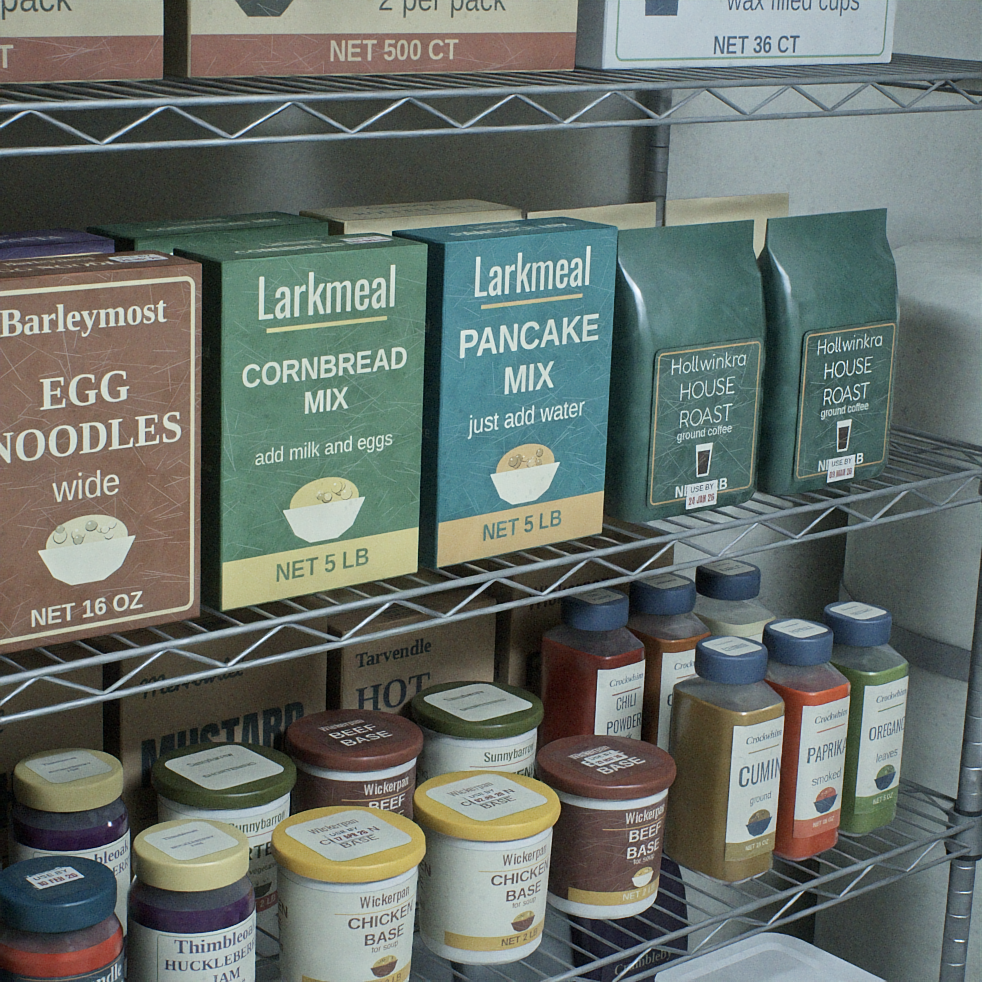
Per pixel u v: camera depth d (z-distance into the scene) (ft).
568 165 7.513
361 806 6.199
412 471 5.232
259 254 4.866
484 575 5.325
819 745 6.486
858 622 6.642
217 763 6.058
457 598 6.899
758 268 5.971
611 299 5.542
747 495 6.044
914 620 7.588
